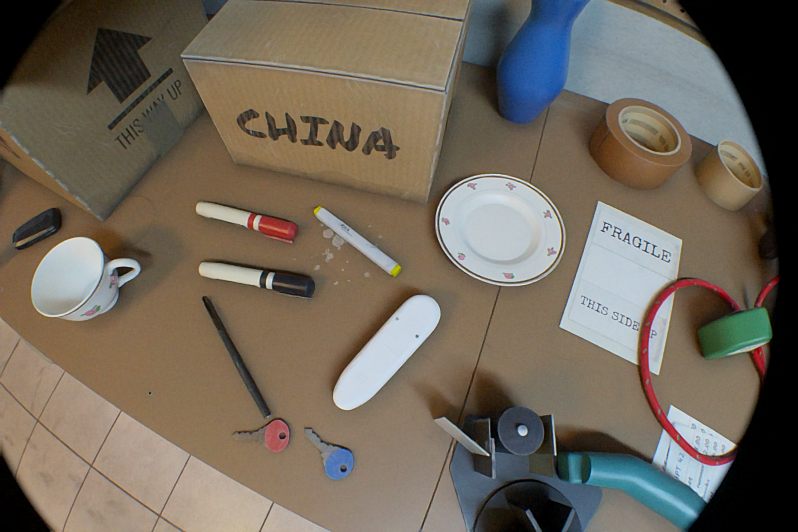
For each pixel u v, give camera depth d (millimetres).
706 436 288
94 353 348
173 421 318
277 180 433
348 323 353
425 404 319
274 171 435
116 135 387
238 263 386
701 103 409
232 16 326
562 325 343
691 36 344
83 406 1142
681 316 341
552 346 336
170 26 383
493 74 505
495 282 349
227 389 330
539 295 358
